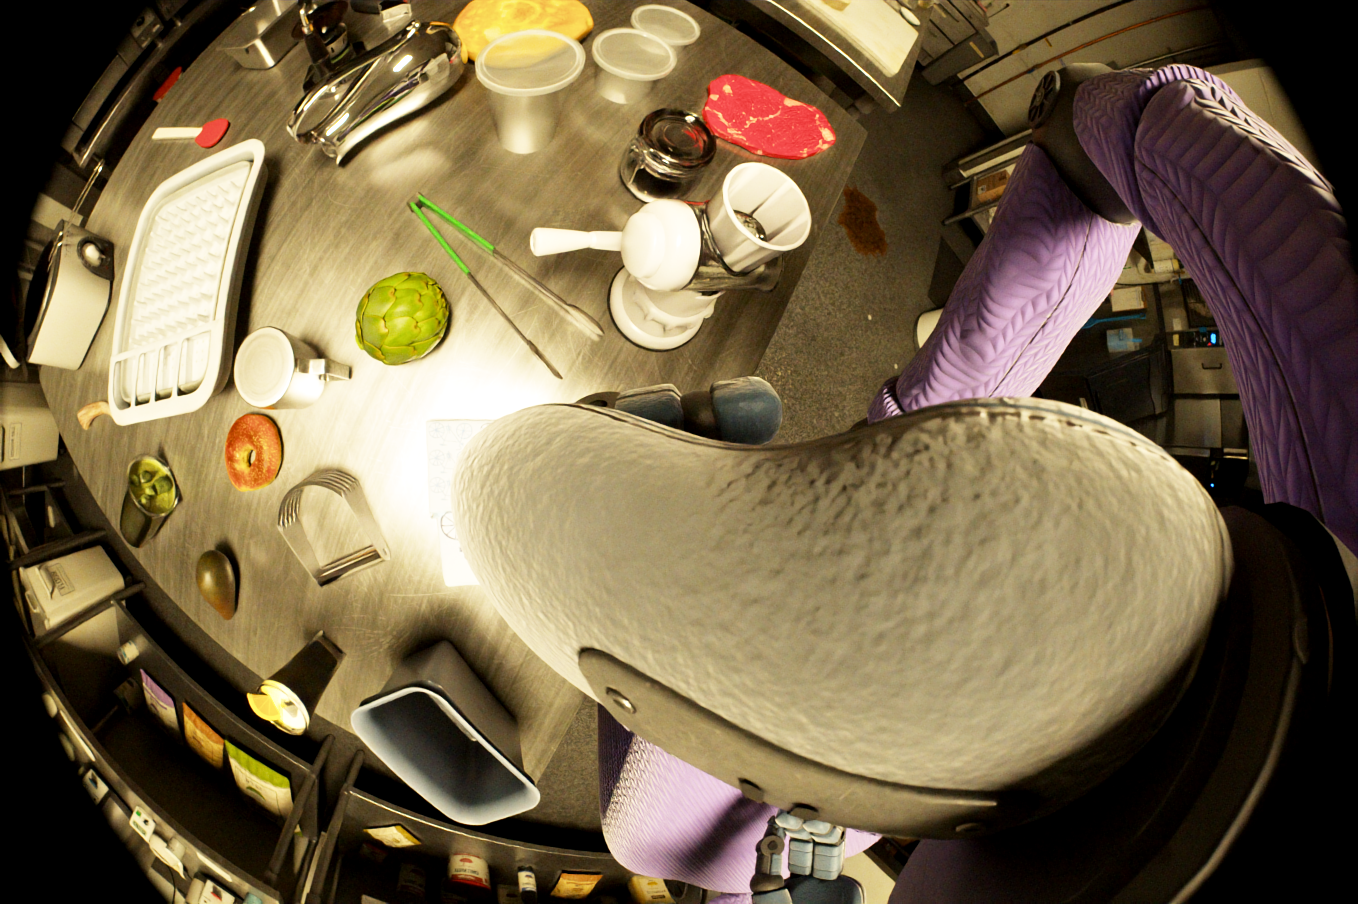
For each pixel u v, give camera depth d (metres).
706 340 0.501
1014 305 0.157
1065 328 0.143
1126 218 0.092
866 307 1.717
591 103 0.424
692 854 0.216
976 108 2.298
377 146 0.323
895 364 1.799
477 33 0.311
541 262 0.422
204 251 0.203
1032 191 0.122
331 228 0.316
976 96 2.152
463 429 0.387
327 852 0.399
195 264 0.198
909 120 1.922
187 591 0.225
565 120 0.414
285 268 0.295
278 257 0.287
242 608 0.274
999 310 0.165
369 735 0.243
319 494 0.334
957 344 0.201
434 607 0.390
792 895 0.135
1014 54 1.497
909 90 1.959
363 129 0.275
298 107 0.179
